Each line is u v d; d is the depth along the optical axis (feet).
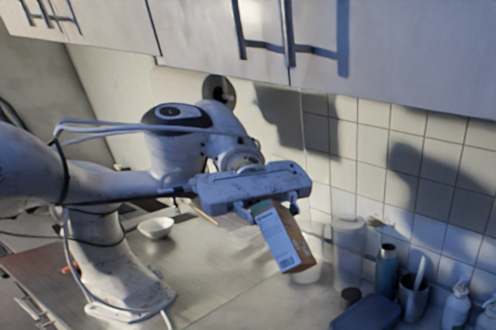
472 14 0.984
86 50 4.363
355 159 2.838
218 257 3.530
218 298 2.968
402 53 1.146
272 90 2.975
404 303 2.802
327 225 3.441
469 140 2.244
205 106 1.977
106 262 2.565
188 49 1.713
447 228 2.673
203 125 1.835
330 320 2.849
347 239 3.379
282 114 3.048
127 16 1.840
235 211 1.730
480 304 2.816
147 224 3.773
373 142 2.659
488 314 2.563
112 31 1.983
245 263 3.477
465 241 2.640
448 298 2.718
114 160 5.558
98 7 1.944
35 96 4.520
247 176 1.841
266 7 1.347
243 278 3.252
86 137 1.928
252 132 3.386
